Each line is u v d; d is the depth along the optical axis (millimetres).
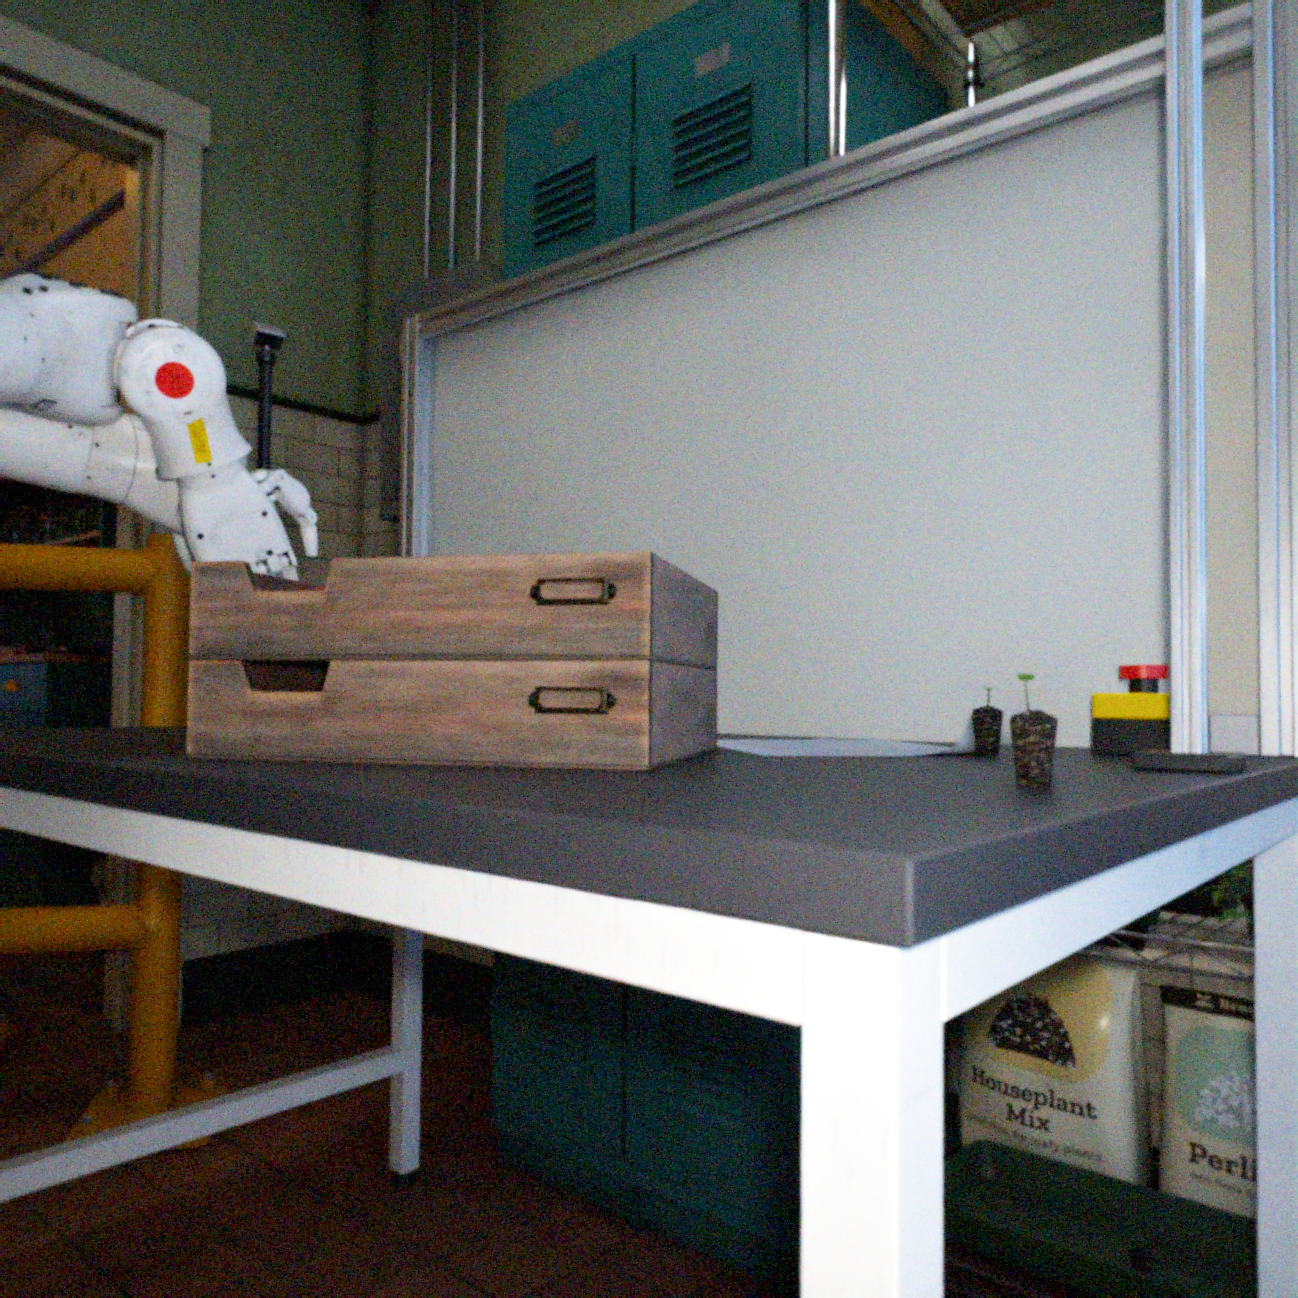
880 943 329
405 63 2768
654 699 671
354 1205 1600
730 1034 1415
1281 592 906
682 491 1386
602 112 1633
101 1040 2342
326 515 2755
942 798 497
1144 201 1019
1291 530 895
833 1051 338
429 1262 1443
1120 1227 1255
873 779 609
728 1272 1423
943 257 1154
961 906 339
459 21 2564
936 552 1148
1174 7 736
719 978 369
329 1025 2471
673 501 1395
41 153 4408
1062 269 1069
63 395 756
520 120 1761
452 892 465
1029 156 1095
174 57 2470
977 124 1101
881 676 1187
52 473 877
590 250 1456
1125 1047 1319
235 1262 1437
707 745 862
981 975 375
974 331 1128
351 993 2727
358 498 2830
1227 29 945
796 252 1281
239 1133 1856
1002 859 365
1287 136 906
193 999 2464
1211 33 951
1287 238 904
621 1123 1540
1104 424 1037
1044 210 1083
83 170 4216
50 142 4327
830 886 329
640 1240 1505
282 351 2670
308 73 2738
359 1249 1473
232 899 2543
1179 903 1153
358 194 2848
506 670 679
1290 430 898
